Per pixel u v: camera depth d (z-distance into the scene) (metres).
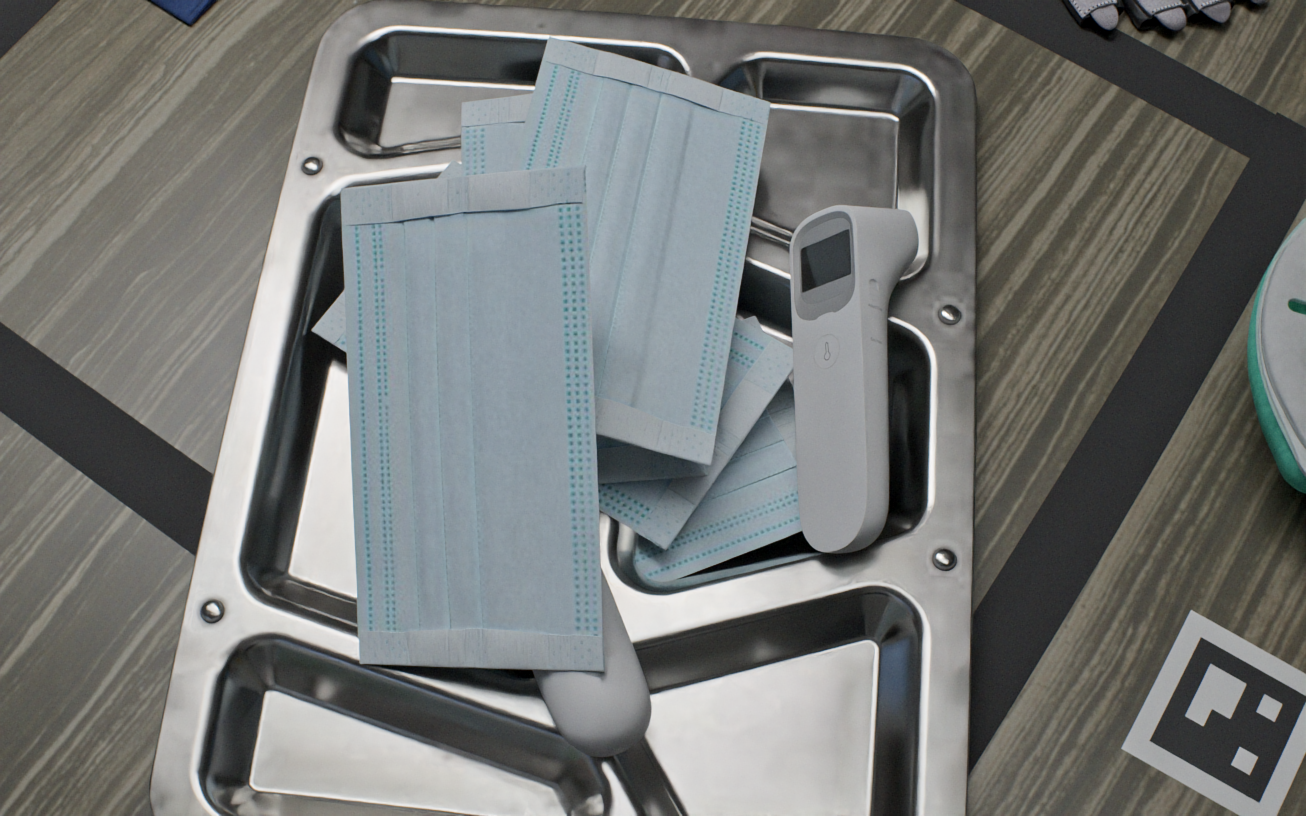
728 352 0.619
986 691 0.609
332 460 0.649
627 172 0.642
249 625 0.601
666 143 0.653
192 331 0.676
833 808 0.589
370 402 0.591
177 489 0.644
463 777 0.594
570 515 0.566
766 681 0.610
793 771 0.595
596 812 0.576
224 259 0.691
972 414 0.640
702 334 0.620
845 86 0.719
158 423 0.657
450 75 0.730
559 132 0.645
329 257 0.680
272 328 0.656
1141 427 0.657
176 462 0.649
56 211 0.702
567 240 0.563
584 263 0.561
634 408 0.596
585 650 0.565
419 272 0.580
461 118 0.684
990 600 0.624
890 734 0.595
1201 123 0.724
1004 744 0.600
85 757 0.596
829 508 0.607
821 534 0.608
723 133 0.666
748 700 0.607
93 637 0.617
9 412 0.659
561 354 0.565
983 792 0.592
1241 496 0.644
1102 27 0.738
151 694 0.607
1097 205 0.704
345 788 0.591
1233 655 0.614
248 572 0.613
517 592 0.573
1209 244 0.695
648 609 0.605
